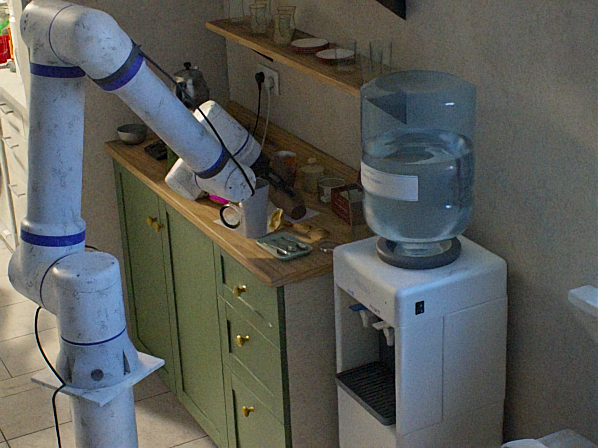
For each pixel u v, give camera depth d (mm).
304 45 3304
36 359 4346
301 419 3088
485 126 2778
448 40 2840
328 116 3497
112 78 2601
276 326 2971
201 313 3498
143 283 3975
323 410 3115
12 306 4771
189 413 3947
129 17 3875
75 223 2791
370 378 2903
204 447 3752
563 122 2514
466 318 2705
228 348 3330
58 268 2682
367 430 2868
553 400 2769
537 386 2816
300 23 3531
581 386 2658
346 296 2878
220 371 3435
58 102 2678
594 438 2656
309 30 3488
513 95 2653
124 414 2803
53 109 2681
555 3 2453
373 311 2706
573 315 2628
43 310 4724
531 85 2586
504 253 2820
